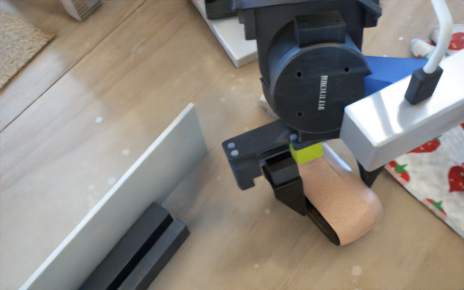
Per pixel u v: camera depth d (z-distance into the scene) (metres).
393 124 0.188
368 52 0.507
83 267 0.366
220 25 0.526
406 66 0.221
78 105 0.506
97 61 0.537
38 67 0.541
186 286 0.392
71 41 0.558
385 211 0.410
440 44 0.164
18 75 0.537
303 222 0.412
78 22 0.575
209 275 0.395
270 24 0.259
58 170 0.464
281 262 0.395
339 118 0.247
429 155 0.423
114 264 0.382
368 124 0.189
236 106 0.485
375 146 0.185
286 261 0.395
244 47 0.505
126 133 0.480
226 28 0.523
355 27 0.261
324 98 0.239
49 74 0.534
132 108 0.497
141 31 0.556
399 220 0.405
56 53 0.550
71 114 0.500
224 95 0.494
